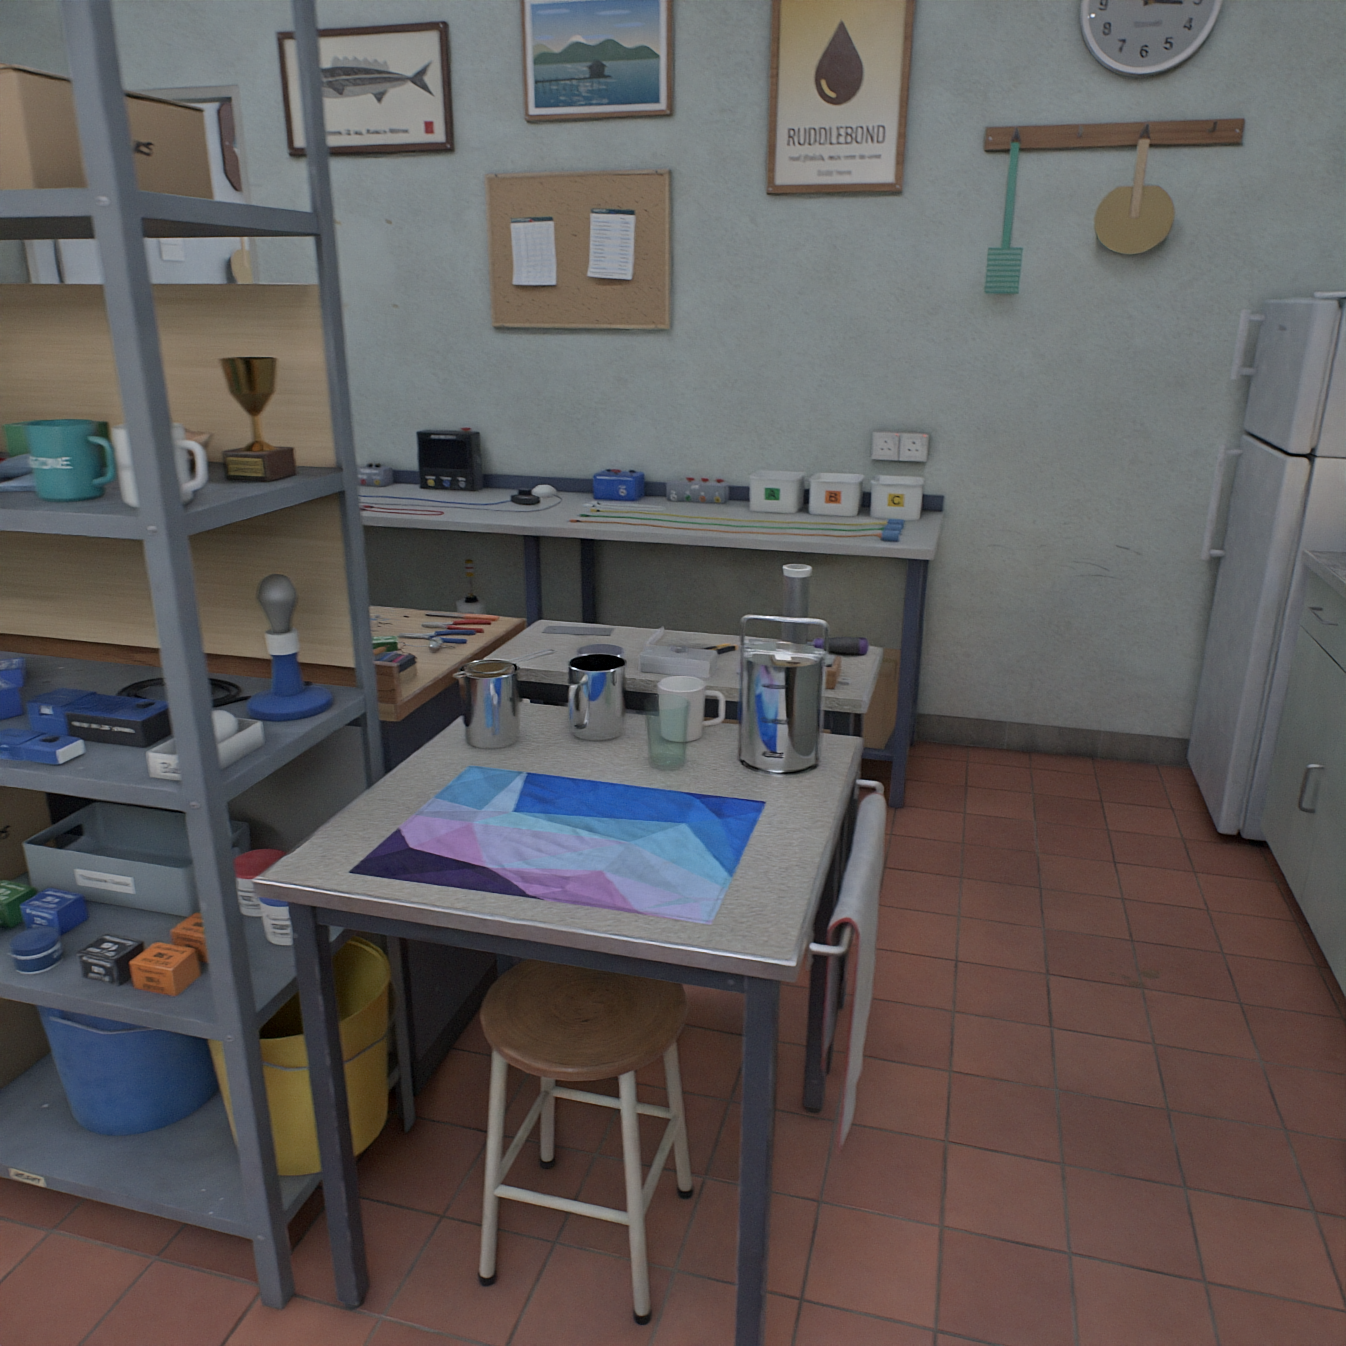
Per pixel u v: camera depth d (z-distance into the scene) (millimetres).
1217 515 3331
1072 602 3525
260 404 1511
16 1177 1732
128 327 1197
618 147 3456
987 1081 2147
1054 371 3326
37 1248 1762
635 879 1403
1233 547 3186
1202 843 3091
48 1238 1781
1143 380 3269
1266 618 2849
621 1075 1539
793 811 1594
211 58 3713
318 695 1673
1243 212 3069
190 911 1759
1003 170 3193
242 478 1525
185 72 3753
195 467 1646
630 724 1917
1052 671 3611
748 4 3234
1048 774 3538
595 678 1799
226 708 1673
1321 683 2571
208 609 1804
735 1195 1872
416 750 1952
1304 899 2548
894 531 3074
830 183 3314
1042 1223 1818
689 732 1833
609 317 3617
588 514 3454
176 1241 1776
